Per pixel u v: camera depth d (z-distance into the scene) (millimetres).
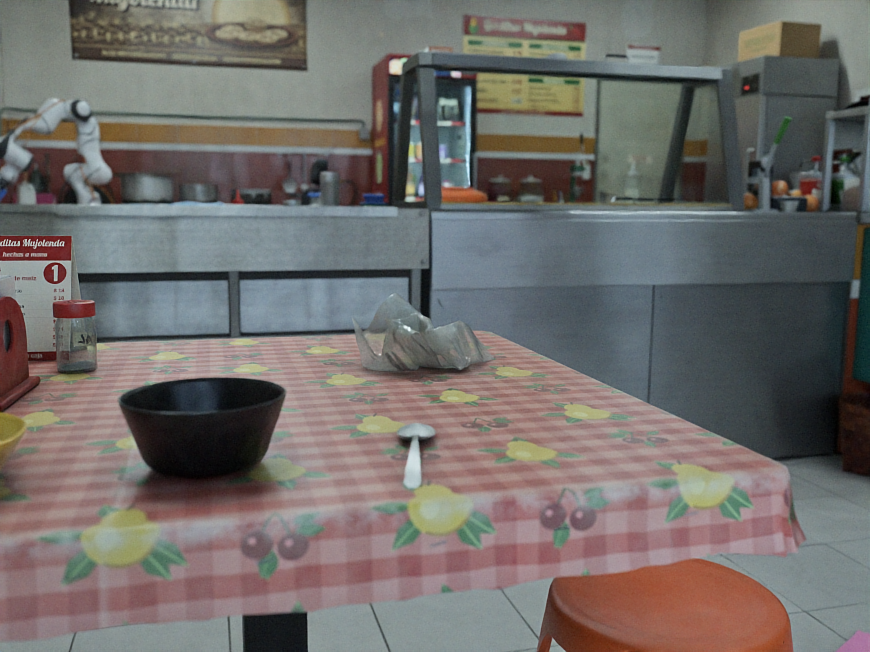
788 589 2069
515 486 557
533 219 2723
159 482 561
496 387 861
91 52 6304
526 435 682
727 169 2984
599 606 1030
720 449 646
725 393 3019
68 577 472
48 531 476
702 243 2882
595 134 7439
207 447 548
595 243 2778
